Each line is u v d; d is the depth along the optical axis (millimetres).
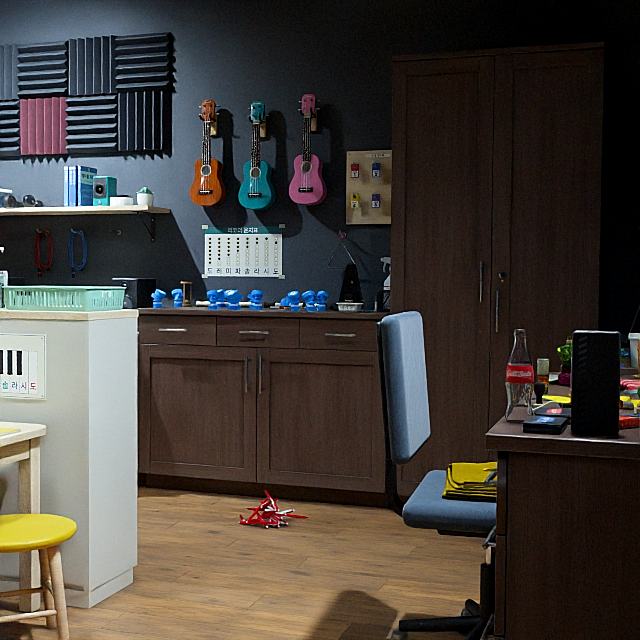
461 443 3999
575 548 1621
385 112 4530
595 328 3802
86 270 5079
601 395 1651
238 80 4761
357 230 4596
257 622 2786
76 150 5036
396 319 2308
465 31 4396
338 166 4614
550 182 3842
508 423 1776
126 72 4933
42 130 5108
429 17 4446
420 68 3985
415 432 2419
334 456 4195
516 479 1648
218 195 4720
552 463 1628
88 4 5013
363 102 4562
